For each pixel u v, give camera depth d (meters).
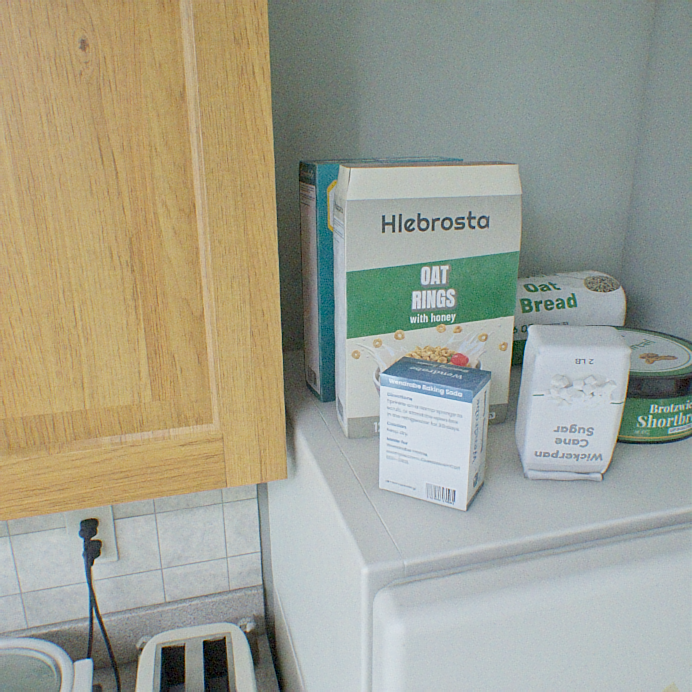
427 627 0.500
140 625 1.149
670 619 0.569
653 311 1.140
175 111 0.638
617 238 1.188
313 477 0.708
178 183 0.659
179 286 0.689
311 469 0.714
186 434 0.740
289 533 0.913
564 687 0.560
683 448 0.733
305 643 0.871
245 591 1.189
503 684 0.539
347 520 0.609
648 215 1.129
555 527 0.597
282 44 0.938
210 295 0.698
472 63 1.019
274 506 1.037
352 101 0.988
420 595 0.518
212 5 0.612
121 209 0.648
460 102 1.033
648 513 0.617
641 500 0.637
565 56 1.055
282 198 1.006
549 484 0.665
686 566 0.558
